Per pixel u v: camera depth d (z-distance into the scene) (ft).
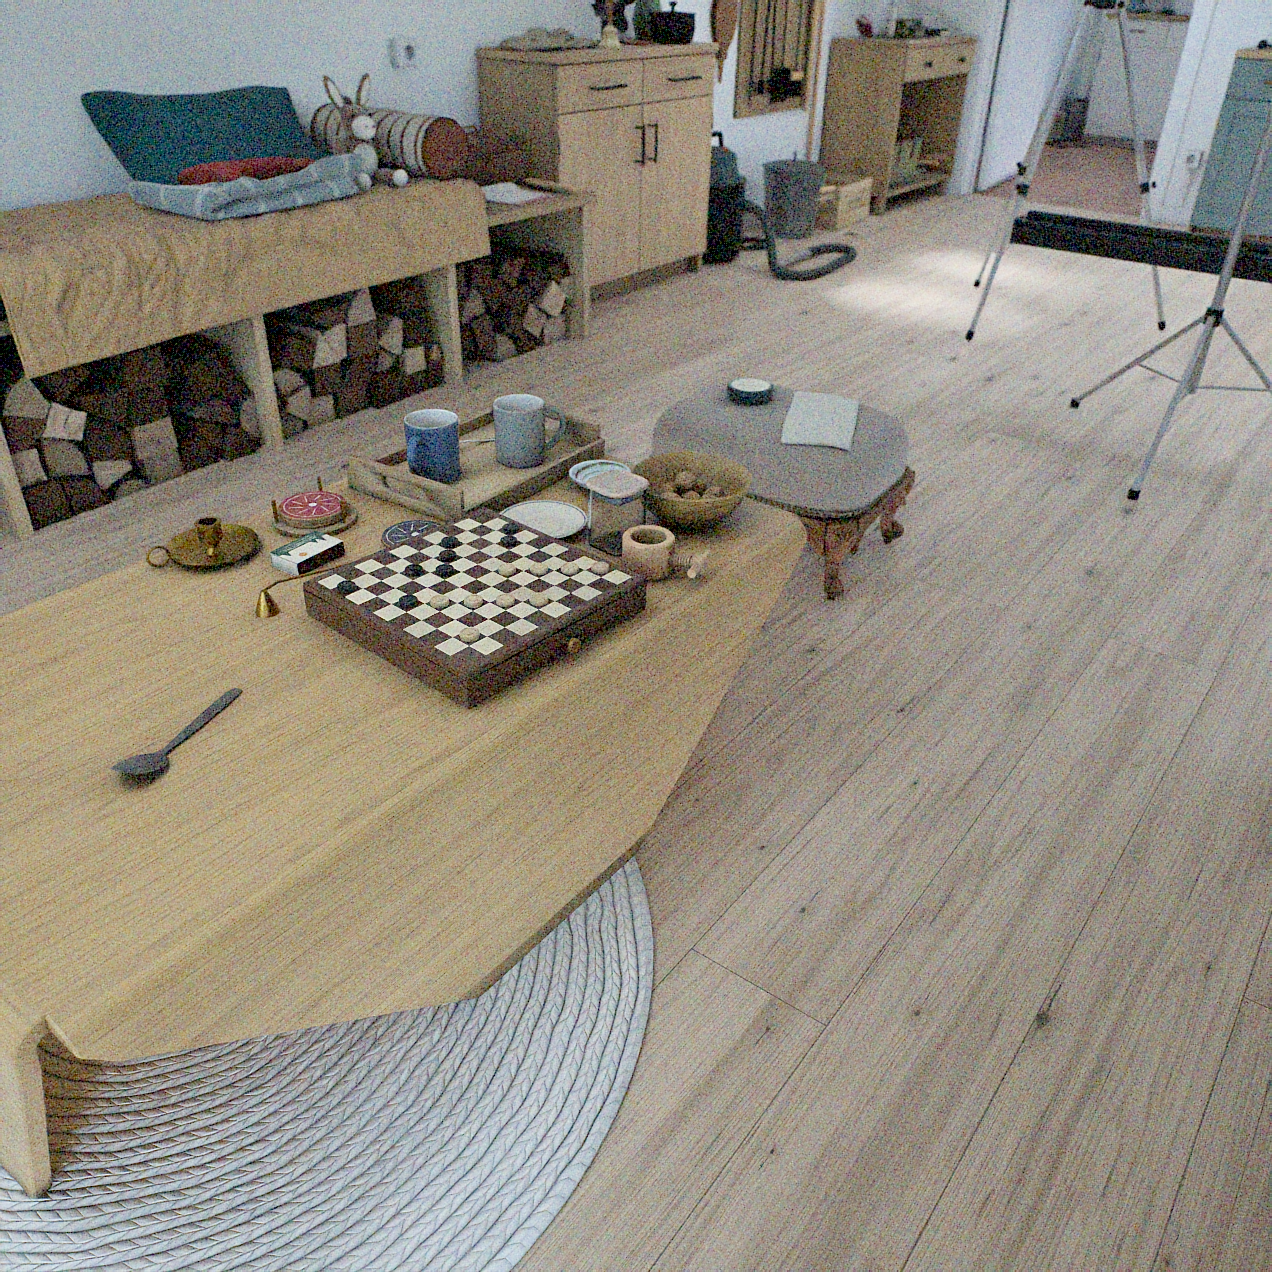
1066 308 12.997
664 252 13.230
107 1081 3.869
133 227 7.486
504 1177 3.597
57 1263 3.332
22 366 7.329
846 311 12.682
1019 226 9.231
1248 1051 4.116
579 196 10.647
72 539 7.438
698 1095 3.907
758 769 5.485
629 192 12.316
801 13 15.614
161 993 2.872
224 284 7.800
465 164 9.468
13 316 6.717
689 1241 3.462
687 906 4.684
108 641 4.176
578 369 10.707
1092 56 11.143
